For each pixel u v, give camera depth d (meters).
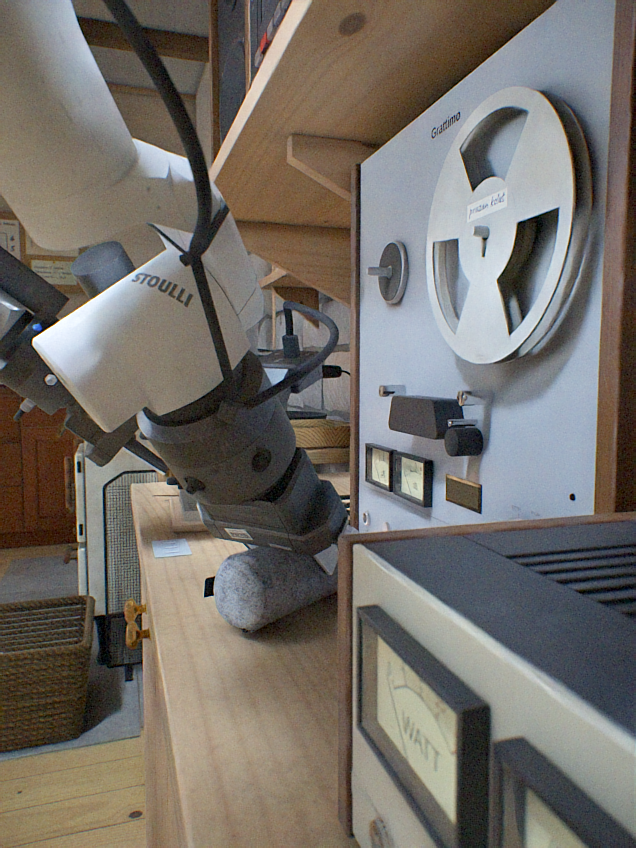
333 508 0.479
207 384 0.383
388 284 0.641
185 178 0.317
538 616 0.191
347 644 0.272
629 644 0.172
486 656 0.172
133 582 2.055
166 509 0.959
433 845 0.206
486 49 0.539
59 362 0.336
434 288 0.522
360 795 0.267
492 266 0.443
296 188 0.947
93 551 2.081
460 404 0.480
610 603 0.206
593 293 0.380
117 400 0.351
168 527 0.851
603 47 0.369
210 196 0.255
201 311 0.361
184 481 0.430
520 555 0.254
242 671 0.449
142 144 0.317
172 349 0.358
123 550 2.038
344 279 1.223
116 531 2.097
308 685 0.429
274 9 0.603
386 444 0.673
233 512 0.482
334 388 1.667
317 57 0.551
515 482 0.458
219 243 0.344
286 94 0.624
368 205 0.702
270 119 0.686
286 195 0.985
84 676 1.700
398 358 0.639
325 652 0.478
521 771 0.144
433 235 0.522
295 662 0.462
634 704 0.142
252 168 0.853
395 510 0.655
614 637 0.177
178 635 0.509
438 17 0.490
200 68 3.618
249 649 0.483
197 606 0.570
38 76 0.255
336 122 0.694
